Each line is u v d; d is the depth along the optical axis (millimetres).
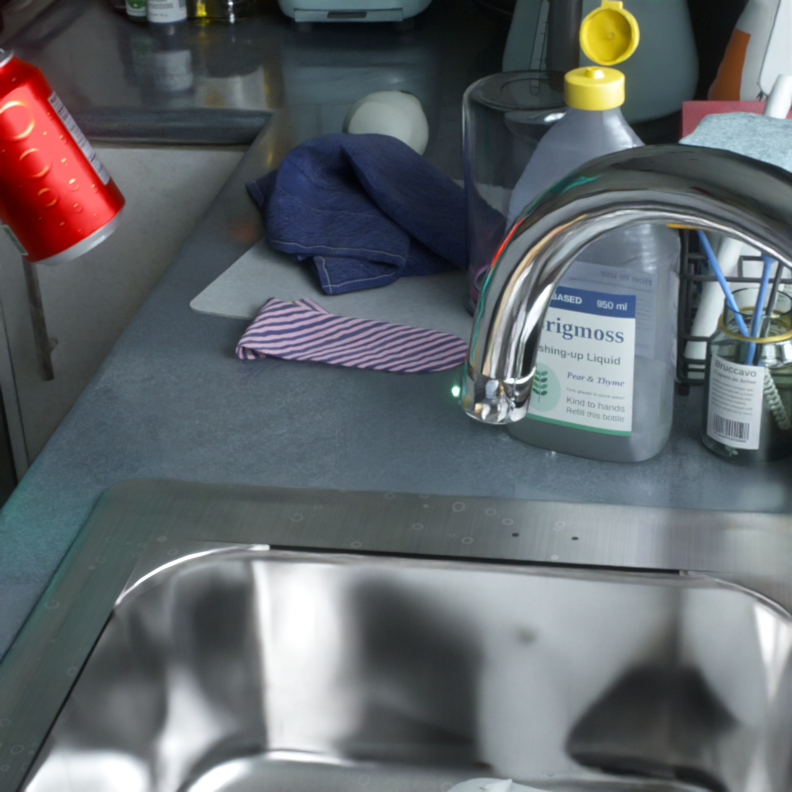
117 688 945
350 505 1027
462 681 1011
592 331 1018
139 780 977
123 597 955
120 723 948
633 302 1001
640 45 1526
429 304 1271
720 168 553
